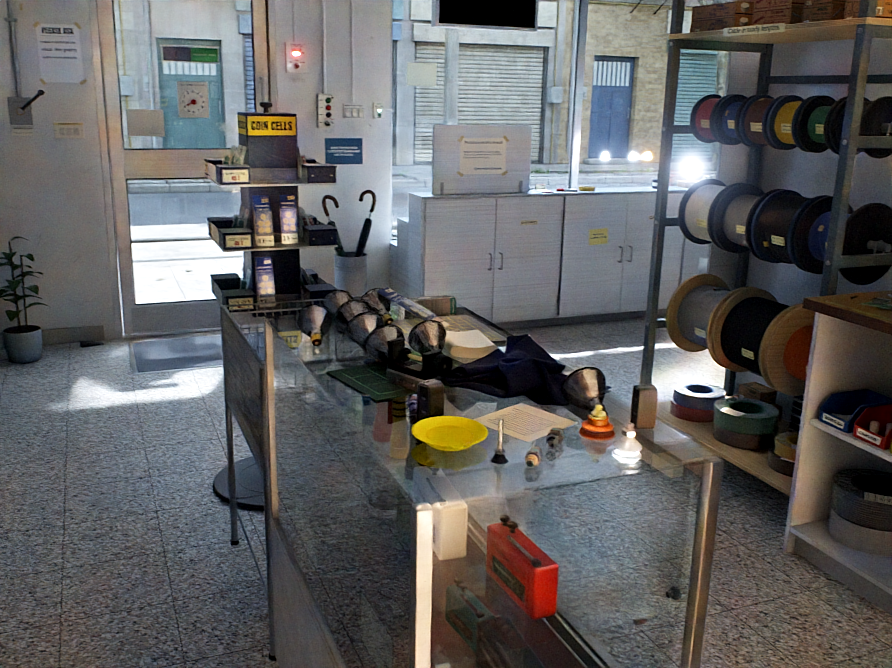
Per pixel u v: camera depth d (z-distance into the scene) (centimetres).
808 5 284.3
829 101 294.1
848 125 261.6
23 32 457.0
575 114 600.1
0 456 348.4
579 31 586.6
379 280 566.9
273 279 302.3
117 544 283.2
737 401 345.0
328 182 290.3
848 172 264.7
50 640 233.5
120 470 337.9
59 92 470.3
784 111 302.2
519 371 144.1
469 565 186.9
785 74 349.5
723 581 269.0
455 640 161.1
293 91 516.2
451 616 164.1
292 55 507.4
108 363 468.2
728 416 331.2
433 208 506.3
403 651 144.3
